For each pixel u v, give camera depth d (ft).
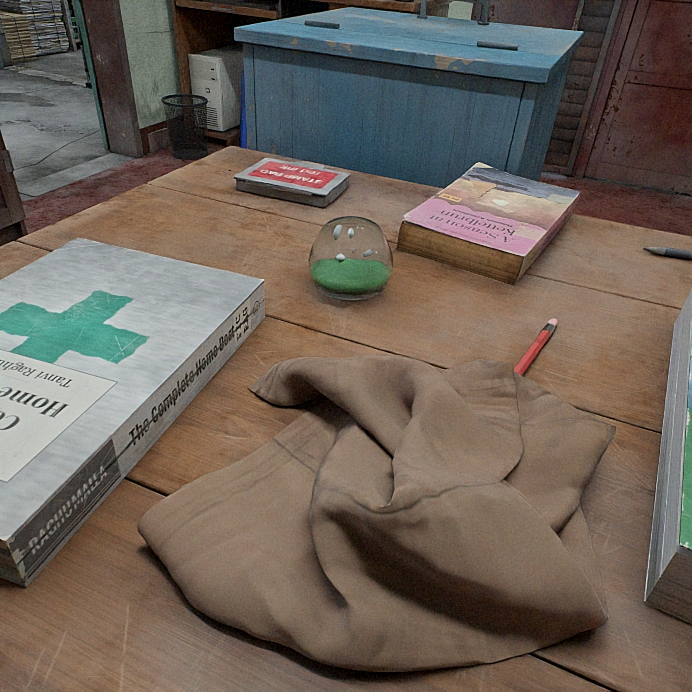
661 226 8.457
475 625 0.803
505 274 1.662
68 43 16.264
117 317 1.228
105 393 1.030
